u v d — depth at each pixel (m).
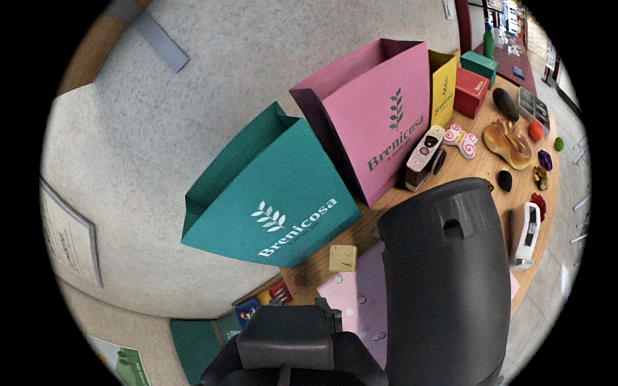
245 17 0.123
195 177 0.239
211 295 0.533
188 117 0.176
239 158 0.190
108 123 0.081
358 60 0.177
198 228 0.128
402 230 0.131
